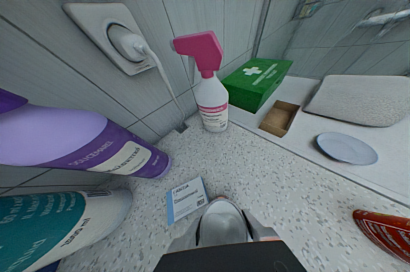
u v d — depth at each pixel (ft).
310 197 0.635
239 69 1.276
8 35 0.403
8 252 0.379
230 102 1.263
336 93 0.915
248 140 0.929
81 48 0.485
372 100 0.823
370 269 0.495
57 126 0.324
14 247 0.385
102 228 0.582
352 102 0.861
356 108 0.846
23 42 0.418
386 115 0.788
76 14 0.383
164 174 0.807
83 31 0.471
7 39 0.404
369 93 0.849
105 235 0.629
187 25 0.740
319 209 0.602
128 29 0.466
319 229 0.559
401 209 0.592
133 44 0.412
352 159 0.729
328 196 0.632
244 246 0.196
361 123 0.861
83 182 0.761
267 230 0.240
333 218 0.579
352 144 0.778
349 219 0.575
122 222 0.678
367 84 0.956
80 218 0.499
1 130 0.287
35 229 0.410
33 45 0.428
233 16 1.013
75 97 0.535
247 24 1.224
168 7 0.626
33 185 0.612
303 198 0.635
